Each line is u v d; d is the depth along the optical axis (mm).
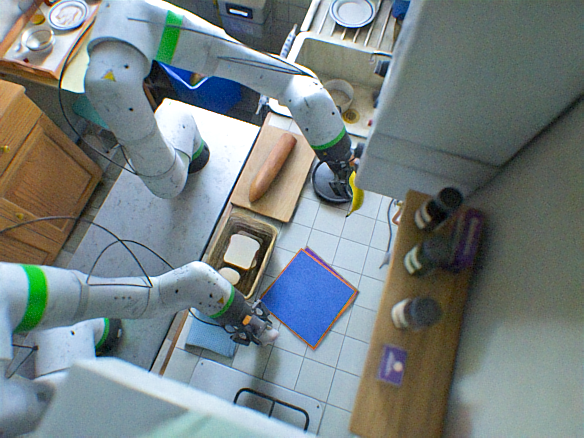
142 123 797
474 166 615
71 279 716
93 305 750
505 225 539
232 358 1112
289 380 1090
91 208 2236
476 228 567
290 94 895
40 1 1768
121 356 1115
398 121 576
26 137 1617
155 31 771
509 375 415
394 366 542
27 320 634
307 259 1213
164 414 364
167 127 1102
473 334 532
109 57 697
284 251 1228
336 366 1102
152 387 388
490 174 620
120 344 1127
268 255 1145
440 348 564
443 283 599
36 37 1653
